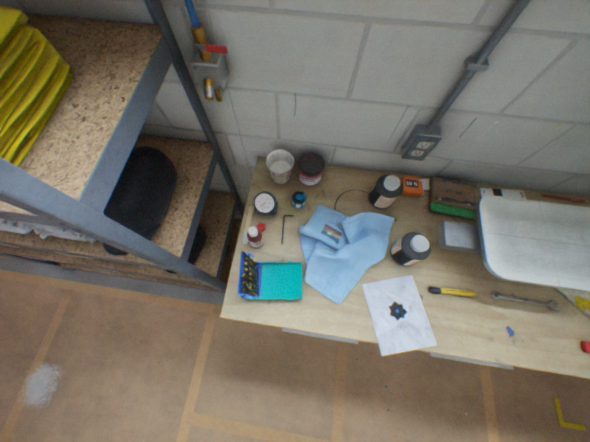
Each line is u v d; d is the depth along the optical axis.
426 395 1.455
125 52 0.547
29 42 0.441
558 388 1.461
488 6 0.466
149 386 1.488
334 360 1.527
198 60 0.607
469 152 0.819
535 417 1.410
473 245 0.744
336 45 0.571
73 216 0.404
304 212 0.921
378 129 0.786
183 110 0.840
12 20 0.404
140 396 1.470
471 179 0.948
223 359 1.536
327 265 0.816
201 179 0.909
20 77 0.426
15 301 1.679
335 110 0.743
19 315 1.646
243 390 1.475
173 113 0.861
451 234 0.758
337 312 0.791
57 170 0.434
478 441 1.373
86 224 0.430
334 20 0.525
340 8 0.503
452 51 0.545
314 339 1.572
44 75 0.460
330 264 0.814
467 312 0.786
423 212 0.915
